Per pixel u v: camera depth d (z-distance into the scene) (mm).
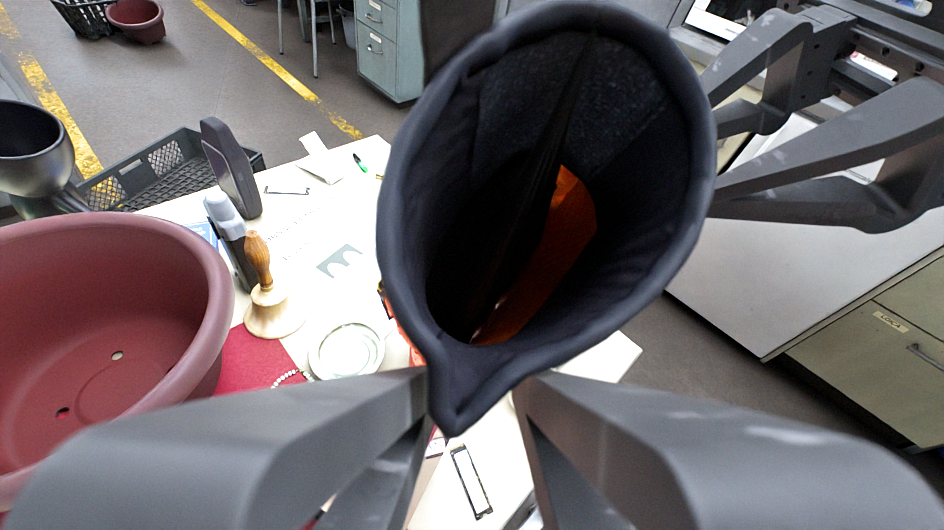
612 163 125
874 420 1426
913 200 135
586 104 115
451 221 138
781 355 1559
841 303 1247
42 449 388
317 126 2147
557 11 81
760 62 164
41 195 448
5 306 402
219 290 375
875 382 1316
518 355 83
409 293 69
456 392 83
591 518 65
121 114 1934
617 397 56
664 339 1565
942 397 1205
